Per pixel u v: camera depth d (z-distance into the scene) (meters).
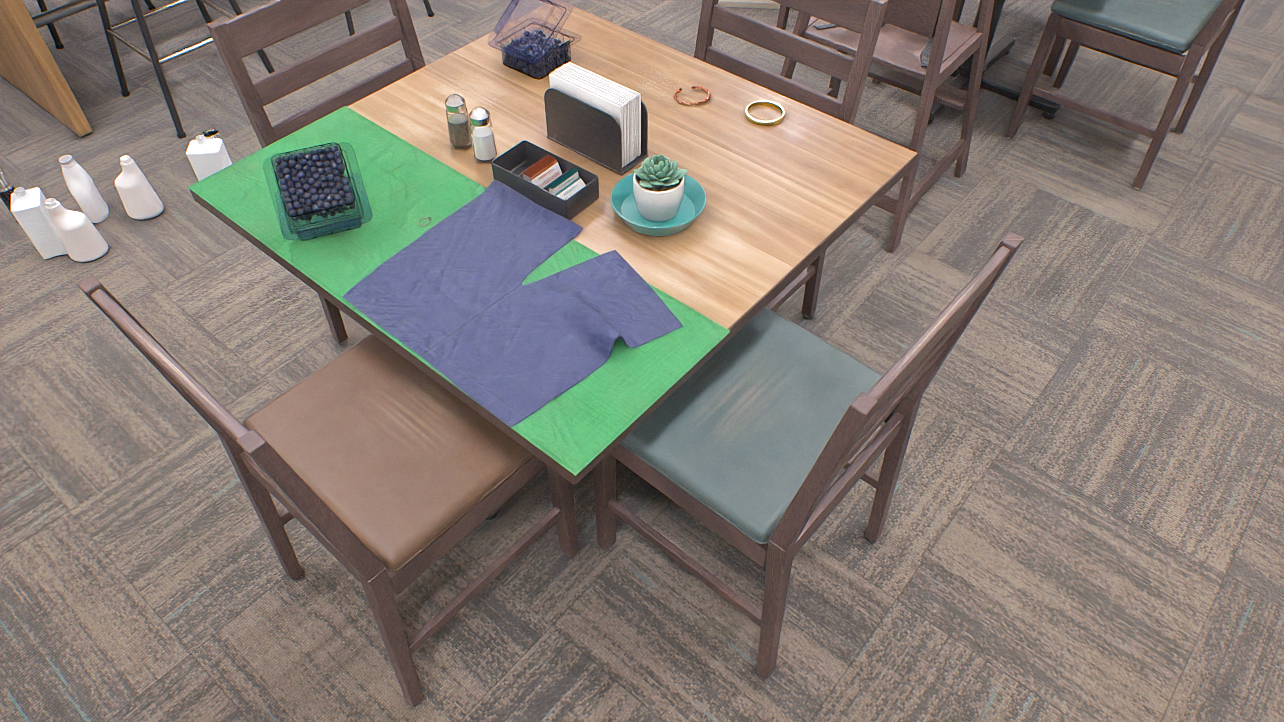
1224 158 2.807
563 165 1.473
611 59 1.765
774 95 1.677
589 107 1.458
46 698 1.653
